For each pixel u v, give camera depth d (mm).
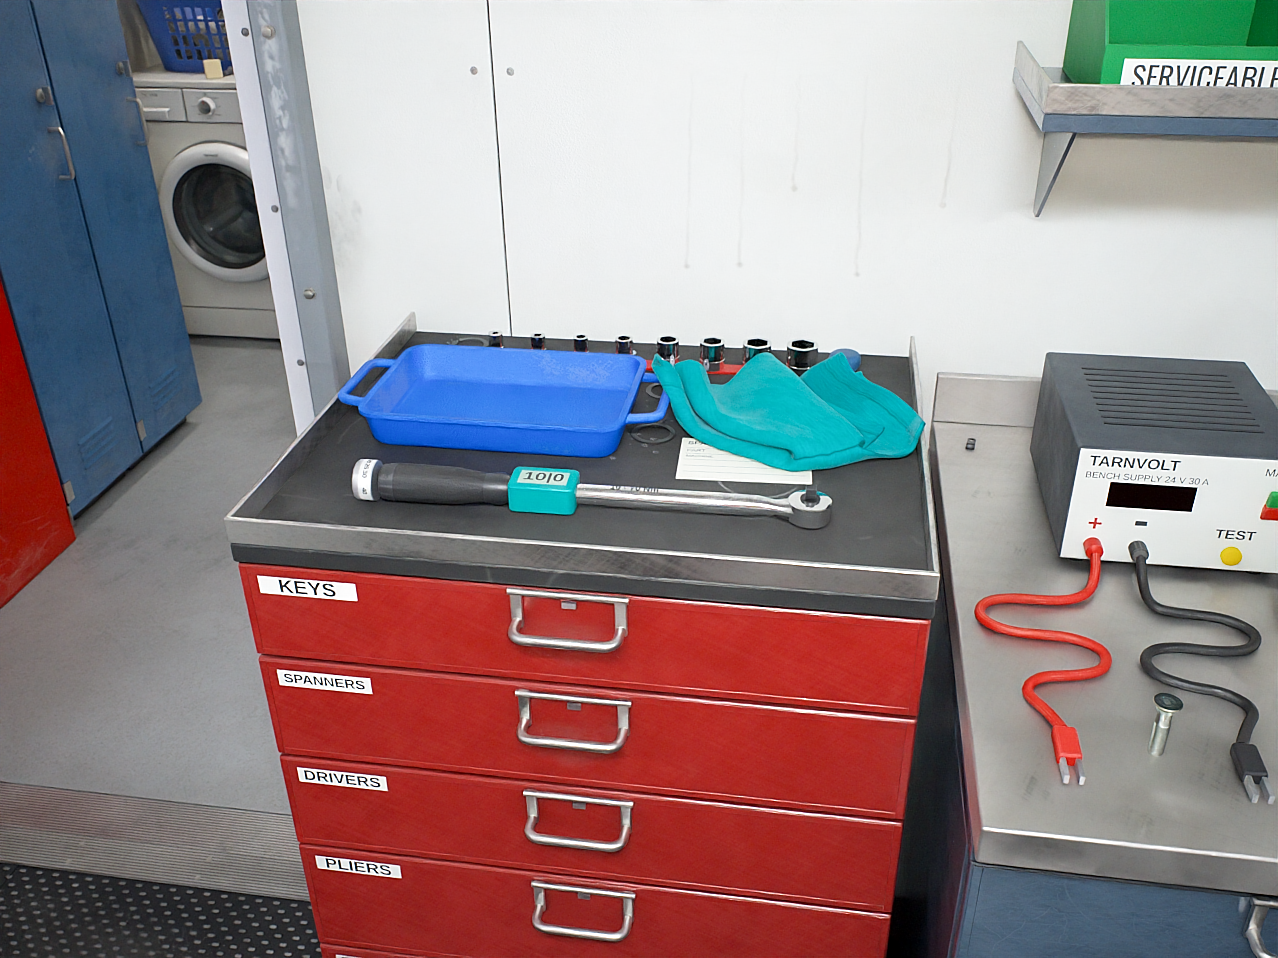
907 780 1051
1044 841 843
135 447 3164
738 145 1309
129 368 3112
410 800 1165
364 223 1426
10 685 2445
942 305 1361
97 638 2583
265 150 1395
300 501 1104
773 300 1391
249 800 2149
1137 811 859
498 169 1369
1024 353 1373
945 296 1355
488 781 1135
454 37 1302
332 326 1460
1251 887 833
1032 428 1397
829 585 962
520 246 1409
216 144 3699
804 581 964
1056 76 1173
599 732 1082
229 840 2065
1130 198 1270
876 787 1061
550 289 1429
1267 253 1275
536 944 1241
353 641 1076
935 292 1355
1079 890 890
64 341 2838
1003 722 945
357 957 1299
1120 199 1272
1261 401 1155
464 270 1435
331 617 1066
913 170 1292
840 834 1096
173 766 2229
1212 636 1040
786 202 1332
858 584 957
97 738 2300
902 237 1330
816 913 1150
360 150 1382
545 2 1268
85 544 2922
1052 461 1194
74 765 2234
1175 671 999
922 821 1226
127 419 3118
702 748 1072
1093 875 883
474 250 1420
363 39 1319
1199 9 1156
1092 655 1019
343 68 1338
